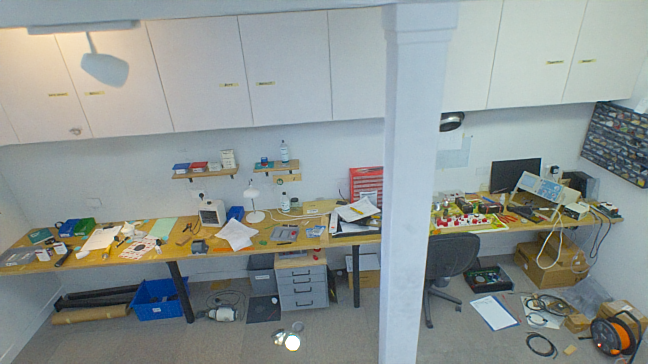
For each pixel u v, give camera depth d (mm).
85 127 2315
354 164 2883
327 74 2265
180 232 2772
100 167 2743
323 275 2696
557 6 2172
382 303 1505
